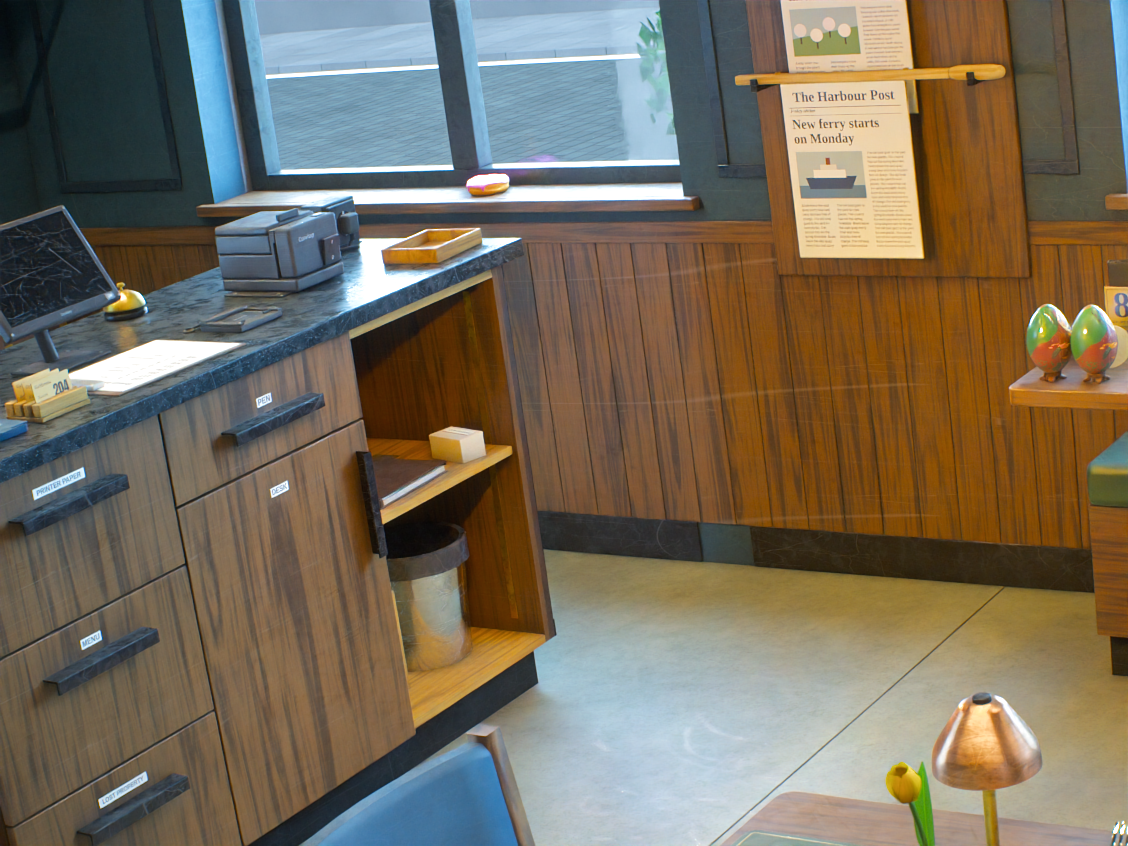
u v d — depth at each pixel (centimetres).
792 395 537.4
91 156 632.6
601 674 504.4
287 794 426.6
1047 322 397.5
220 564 409.6
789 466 543.5
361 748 444.0
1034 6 478.4
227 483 411.4
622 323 556.3
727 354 543.4
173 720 401.0
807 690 481.2
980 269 501.4
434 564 478.2
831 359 529.2
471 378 487.0
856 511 537.5
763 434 544.7
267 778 421.8
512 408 484.1
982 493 518.8
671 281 545.6
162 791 394.4
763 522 552.0
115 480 382.7
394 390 498.9
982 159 493.4
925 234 505.9
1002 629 498.4
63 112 633.5
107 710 387.6
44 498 374.1
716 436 551.8
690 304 544.7
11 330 407.2
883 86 492.0
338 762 438.4
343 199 488.2
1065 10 475.1
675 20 524.5
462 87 579.4
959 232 501.4
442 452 481.9
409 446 495.7
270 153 622.0
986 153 492.5
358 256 480.9
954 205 500.2
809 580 542.9
